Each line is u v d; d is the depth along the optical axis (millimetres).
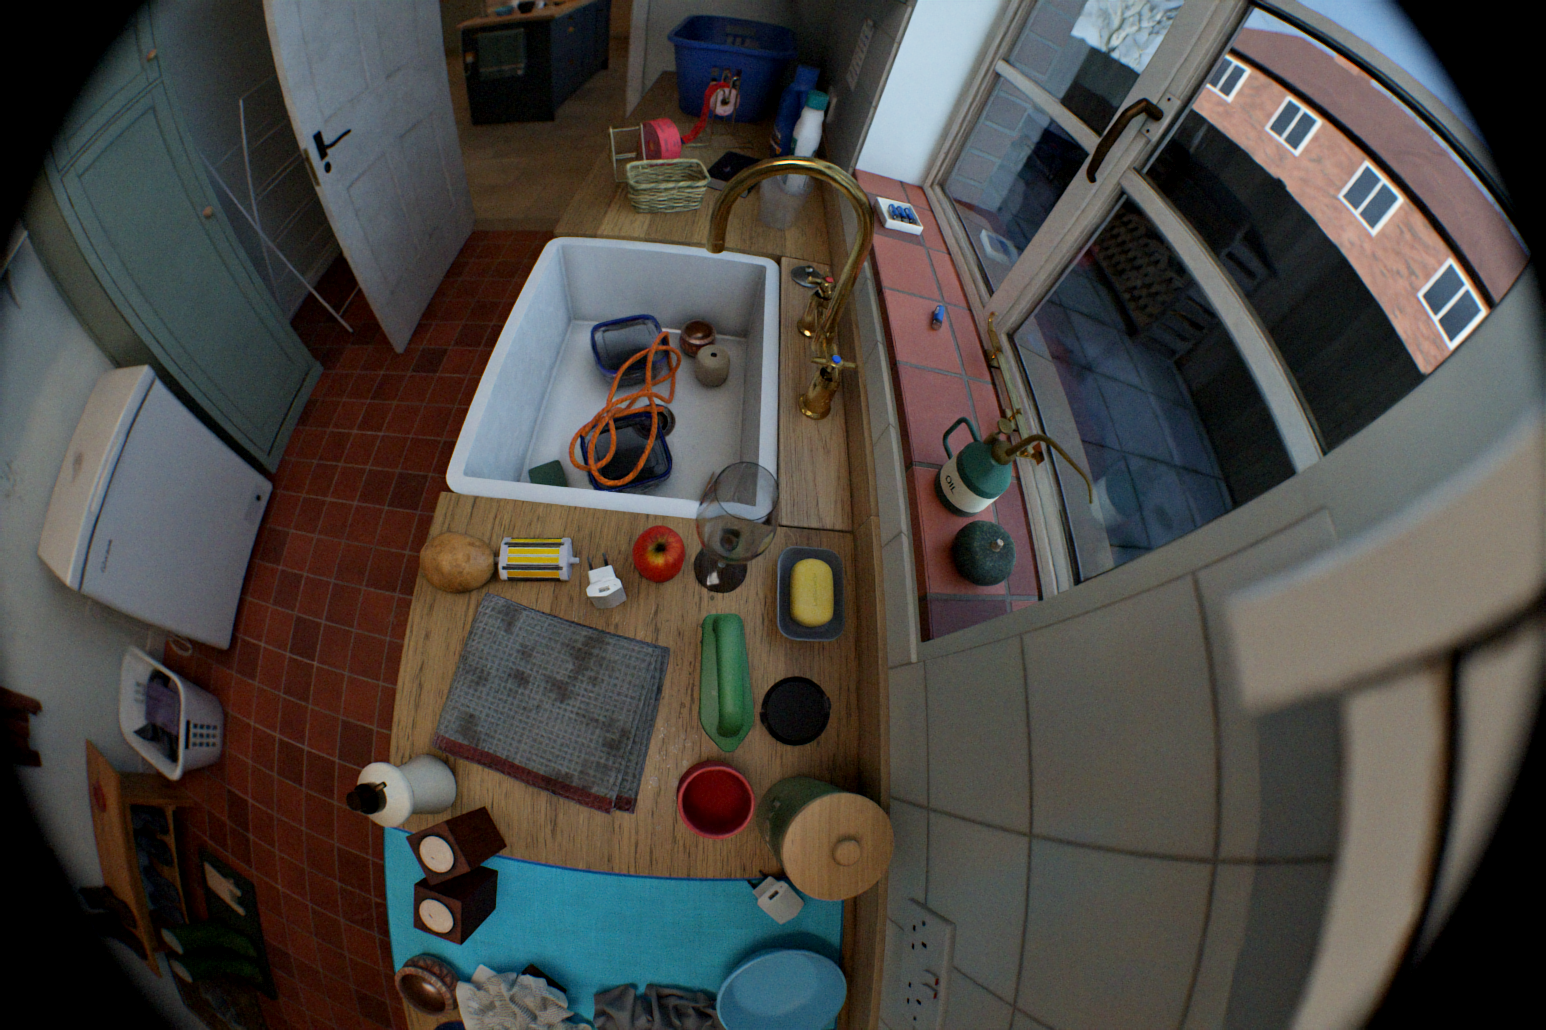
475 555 497
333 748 1000
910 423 566
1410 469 65
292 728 972
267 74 712
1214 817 127
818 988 375
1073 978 156
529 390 833
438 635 496
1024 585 501
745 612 592
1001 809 287
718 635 495
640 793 474
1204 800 136
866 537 619
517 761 446
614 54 3695
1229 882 101
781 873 459
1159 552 210
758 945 410
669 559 543
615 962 369
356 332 1649
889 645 534
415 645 483
